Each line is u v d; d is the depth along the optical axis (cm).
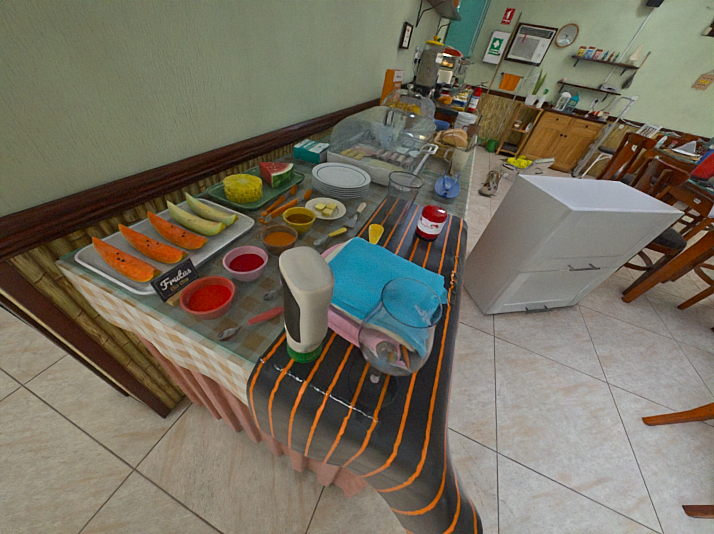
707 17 296.5
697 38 307.7
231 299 39.6
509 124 427.0
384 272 50.6
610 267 145.6
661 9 306.0
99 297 47.3
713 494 99.5
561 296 159.5
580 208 105.3
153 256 47.3
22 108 37.6
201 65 59.4
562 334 151.4
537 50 356.8
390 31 155.0
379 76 165.6
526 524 85.1
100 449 83.7
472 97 419.1
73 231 47.7
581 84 370.1
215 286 42.9
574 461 101.5
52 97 40.0
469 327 145.2
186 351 45.4
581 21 336.1
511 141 443.8
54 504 73.2
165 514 75.1
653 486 98.7
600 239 123.4
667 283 210.7
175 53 53.5
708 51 310.0
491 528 83.2
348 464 41.3
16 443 81.6
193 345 41.3
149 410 93.8
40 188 42.4
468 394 115.9
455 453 97.8
